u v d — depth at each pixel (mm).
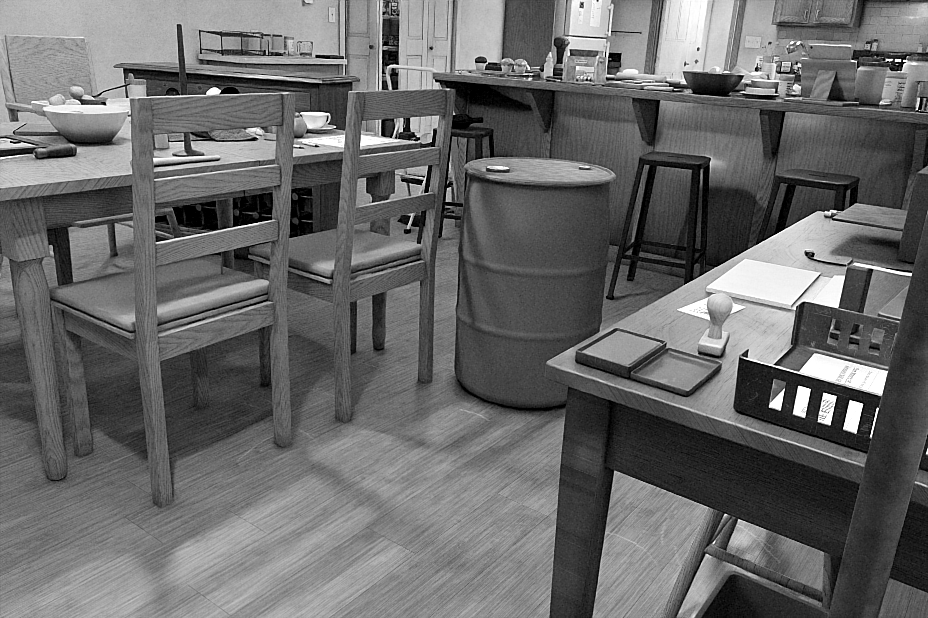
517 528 1857
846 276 1037
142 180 1590
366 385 2566
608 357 923
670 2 8930
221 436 2202
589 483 967
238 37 5694
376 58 6443
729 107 3627
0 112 4542
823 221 1811
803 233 1679
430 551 1758
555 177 2274
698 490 895
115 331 1777
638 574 1718
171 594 1587
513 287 2300
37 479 1956
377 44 6418
